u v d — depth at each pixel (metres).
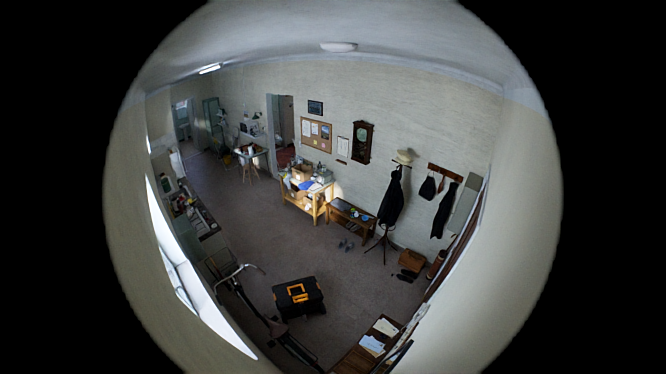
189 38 0.346
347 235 3.835
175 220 1.964
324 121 3.434
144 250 0.338
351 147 3.308
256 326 2.349
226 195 4.710
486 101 1.679
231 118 5.768
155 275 0.330
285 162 6.065
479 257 0.603
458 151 2.203
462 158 2.201
